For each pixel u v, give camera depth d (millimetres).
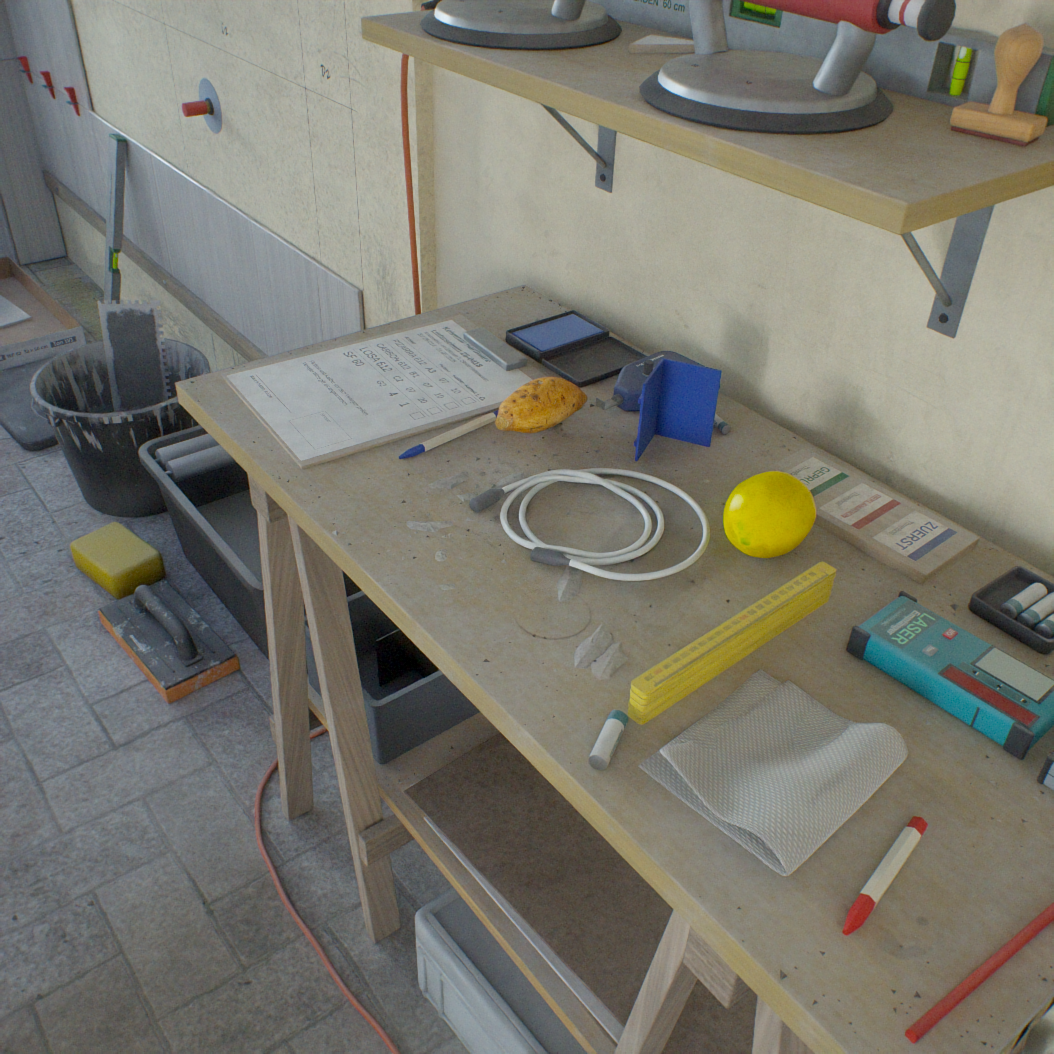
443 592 896
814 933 642
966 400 975
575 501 1013
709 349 1224
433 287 1667
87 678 1857
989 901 664
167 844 1579
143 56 2267
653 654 840
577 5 986
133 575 2021
